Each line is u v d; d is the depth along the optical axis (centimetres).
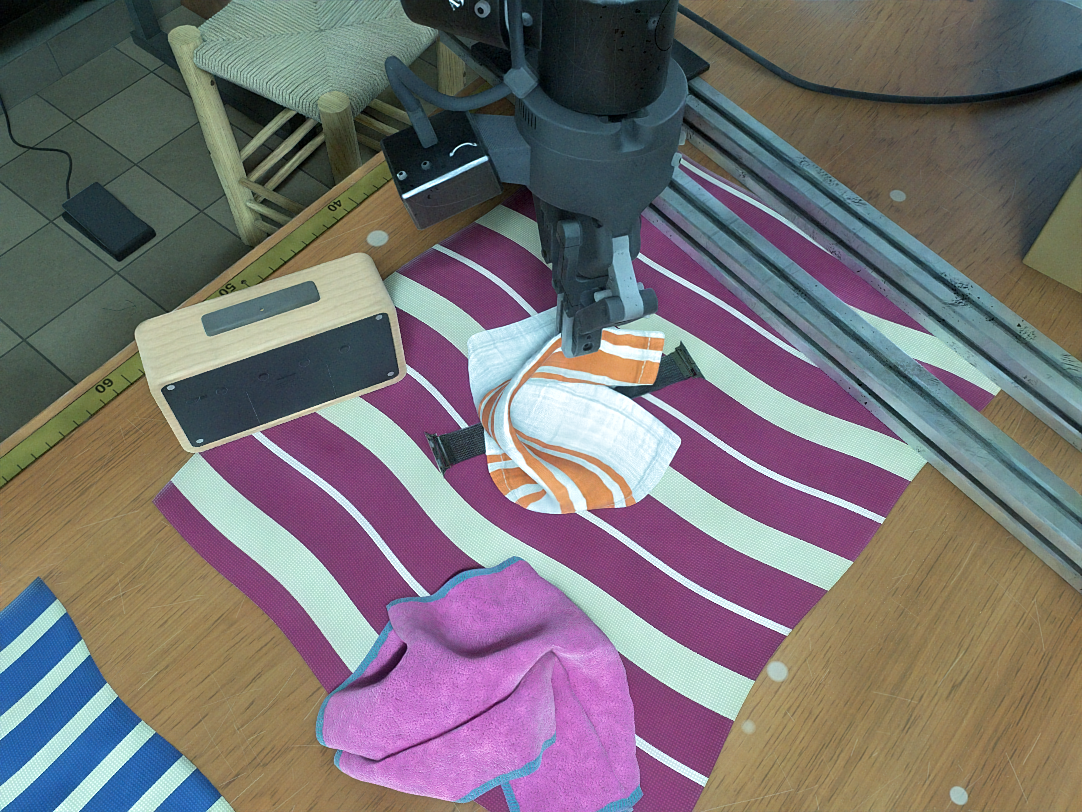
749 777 49.4
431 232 69.2
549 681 48.8
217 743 50.2
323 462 59.1
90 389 61.8
